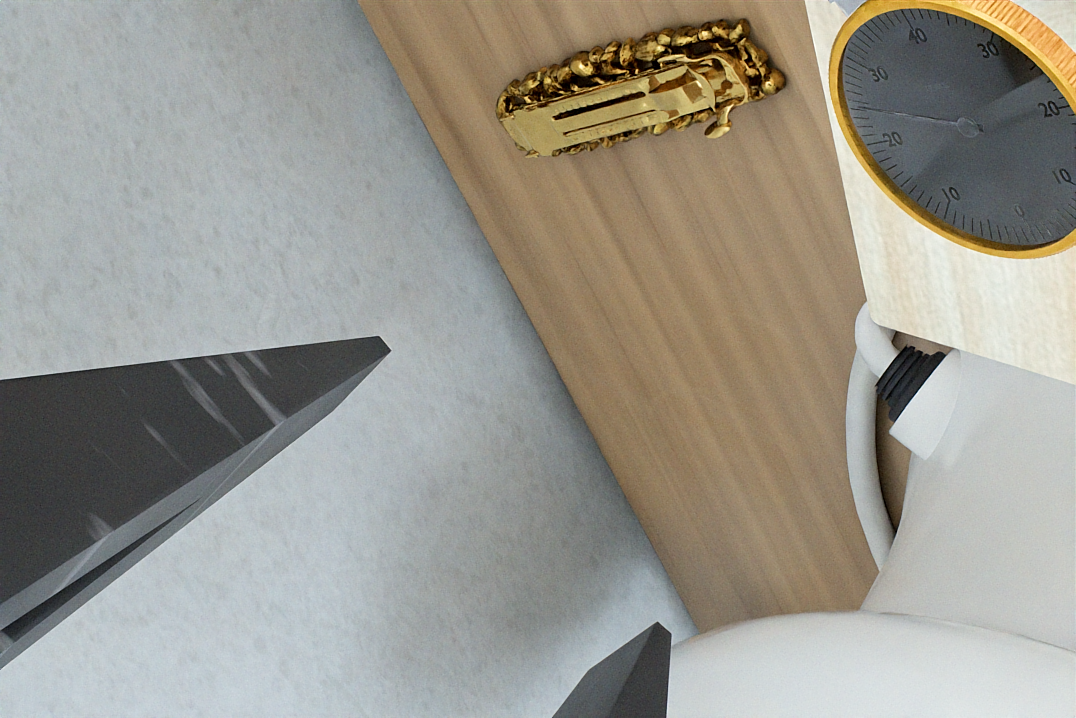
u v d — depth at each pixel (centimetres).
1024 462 41.5
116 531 15.8
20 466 15.4
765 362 53.7
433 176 58.5
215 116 54.0
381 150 57.3
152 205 53.0
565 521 62.2
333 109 56.3
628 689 17.8
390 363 57.9
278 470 55.9
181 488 16.3
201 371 17.0
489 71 53.1
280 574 56.1
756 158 49.3
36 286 51.2
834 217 49.0
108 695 53.0
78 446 15.8
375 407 57.7
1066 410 41.5
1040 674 33.3
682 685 35.9
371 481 57.8
